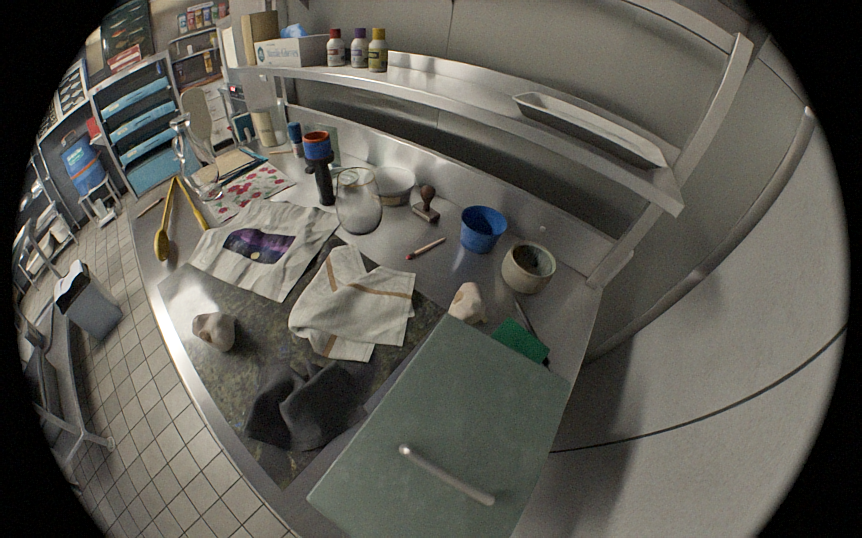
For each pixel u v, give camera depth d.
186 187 0.563
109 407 0.742
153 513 0.520
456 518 0.166
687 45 0.199
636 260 0.475
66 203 1.191
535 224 0.499
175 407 0.891
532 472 0.193
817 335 0.085
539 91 0.335
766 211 0.237
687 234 0.373
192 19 1.383
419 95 0.312
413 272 0.452
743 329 0.221
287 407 0.254
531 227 0.509
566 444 0.531
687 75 0.230
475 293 0.373
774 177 0.200
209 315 0.299
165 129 1.872
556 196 0.513
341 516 0.158
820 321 0.085
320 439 0.262
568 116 0.290
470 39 0.401
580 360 0.373
